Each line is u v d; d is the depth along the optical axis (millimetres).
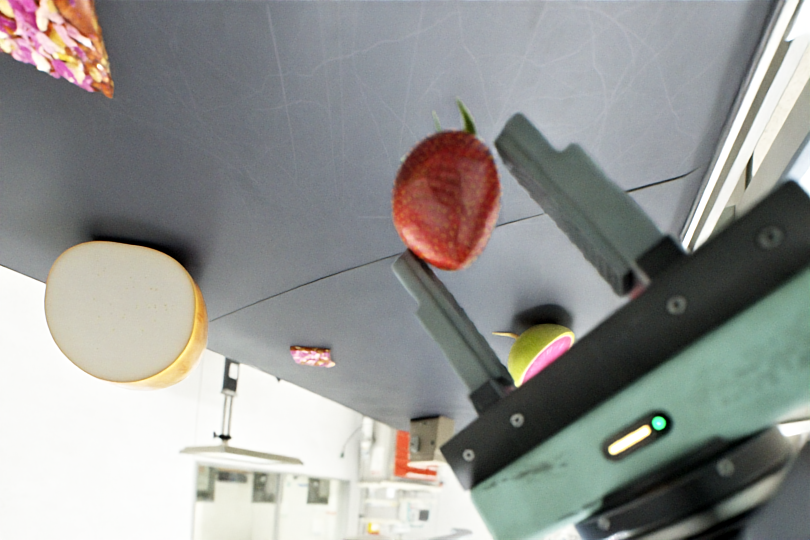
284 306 370
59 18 115
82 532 1769
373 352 489
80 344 267
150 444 2047
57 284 255
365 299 346
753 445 71
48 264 293
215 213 232
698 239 284
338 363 546
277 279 318
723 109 135
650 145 155
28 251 274
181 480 2264
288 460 2108
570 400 96
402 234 122
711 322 72
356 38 126
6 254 278
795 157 191
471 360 123
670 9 105
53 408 1581
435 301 127
